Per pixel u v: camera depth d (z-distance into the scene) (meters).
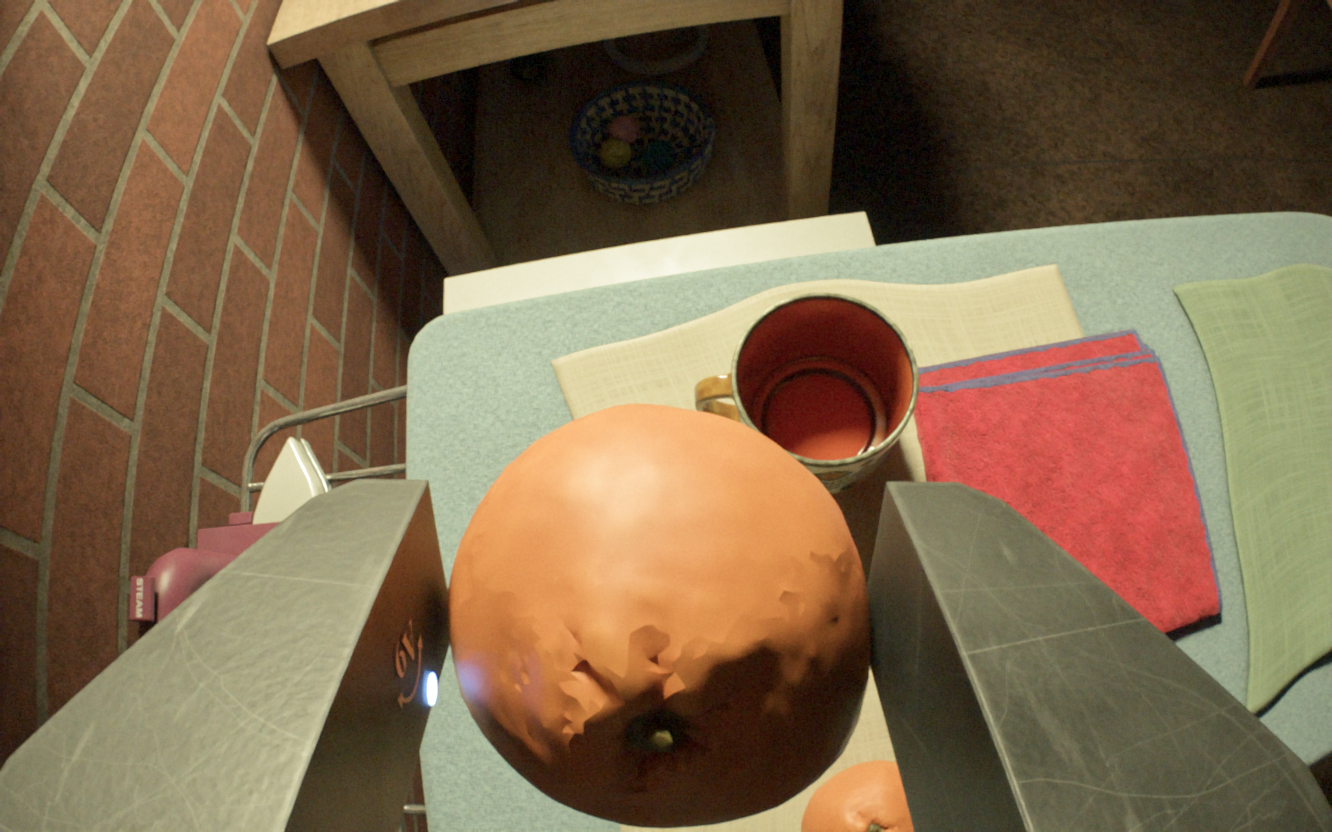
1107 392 0.386
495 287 0.832
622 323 0.447
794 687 0.081
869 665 0.098
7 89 0.302
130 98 0.438
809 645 0.083
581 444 0.093
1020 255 0.436
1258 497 0.354
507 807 0.350
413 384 0.449
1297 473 0.356
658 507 0.085
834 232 0.811
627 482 0.087
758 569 0.082
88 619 0.355
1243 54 1.604
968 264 0.437
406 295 1.020
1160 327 0.407
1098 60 1.614
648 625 0.077
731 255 0.813
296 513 0.091
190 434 0.505
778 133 1.308
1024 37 1.659
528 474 0.093
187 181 0.522
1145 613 0.338
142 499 0.435
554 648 0.079
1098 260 0.429
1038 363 0.403
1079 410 0.385
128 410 0.433
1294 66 1.579
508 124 1.391
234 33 0.588
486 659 0.087
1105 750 0.056
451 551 0.406
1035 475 0.375
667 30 1.447
